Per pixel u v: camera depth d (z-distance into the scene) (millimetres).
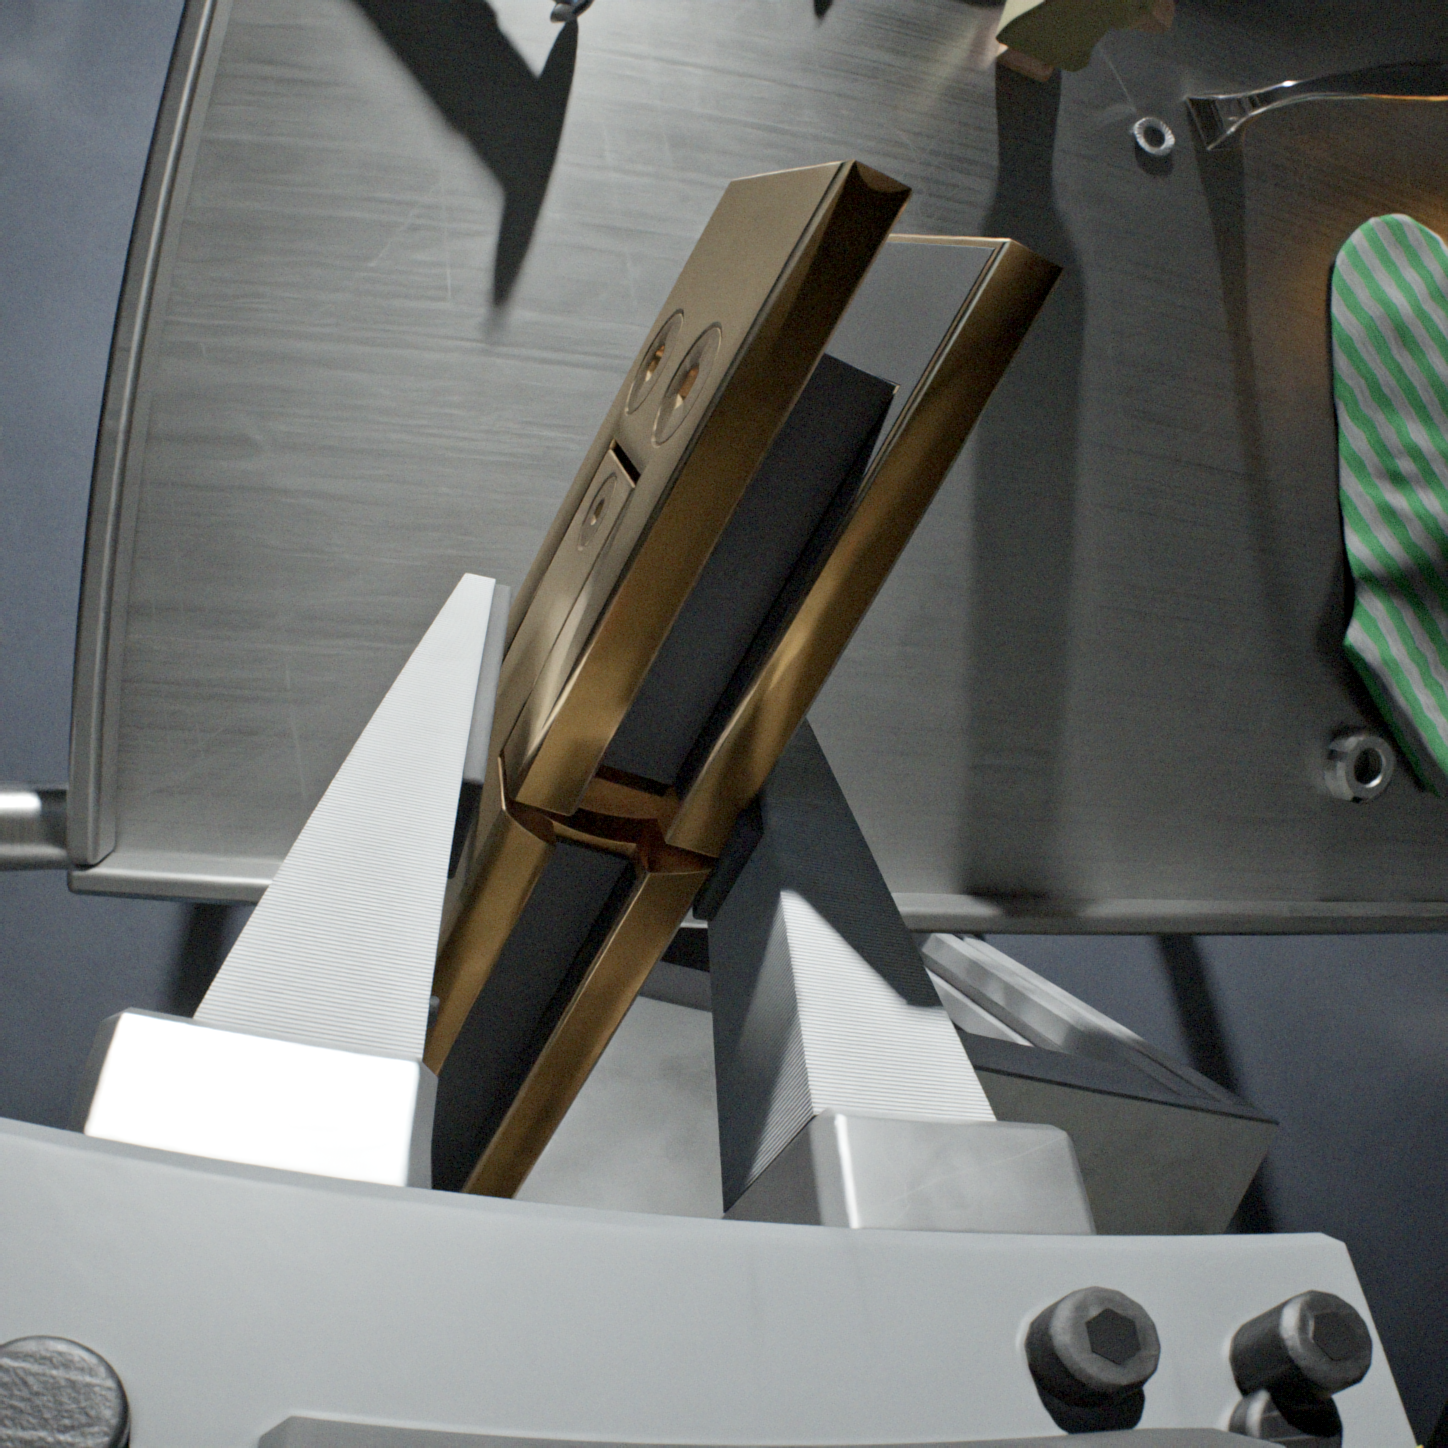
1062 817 334
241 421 266
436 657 106
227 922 1053
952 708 320
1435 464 347
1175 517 328
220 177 254
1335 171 325
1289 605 342
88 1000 1031
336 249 264
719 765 102
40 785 268
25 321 924
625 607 93
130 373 240
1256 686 344
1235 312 323
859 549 95
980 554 315
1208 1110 424
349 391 271
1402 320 335
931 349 90
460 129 266
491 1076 120
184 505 266
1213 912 331
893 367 95
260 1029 70
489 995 115
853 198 81
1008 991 586
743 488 90
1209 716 341
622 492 102
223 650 274
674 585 93
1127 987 1296
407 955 79
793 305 84
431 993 108
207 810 278
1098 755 334
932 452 92
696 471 89
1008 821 330
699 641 101
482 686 106
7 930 1003
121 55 898
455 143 266
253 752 279
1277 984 1352
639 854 109
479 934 106
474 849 105
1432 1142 1482
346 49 255
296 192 259
